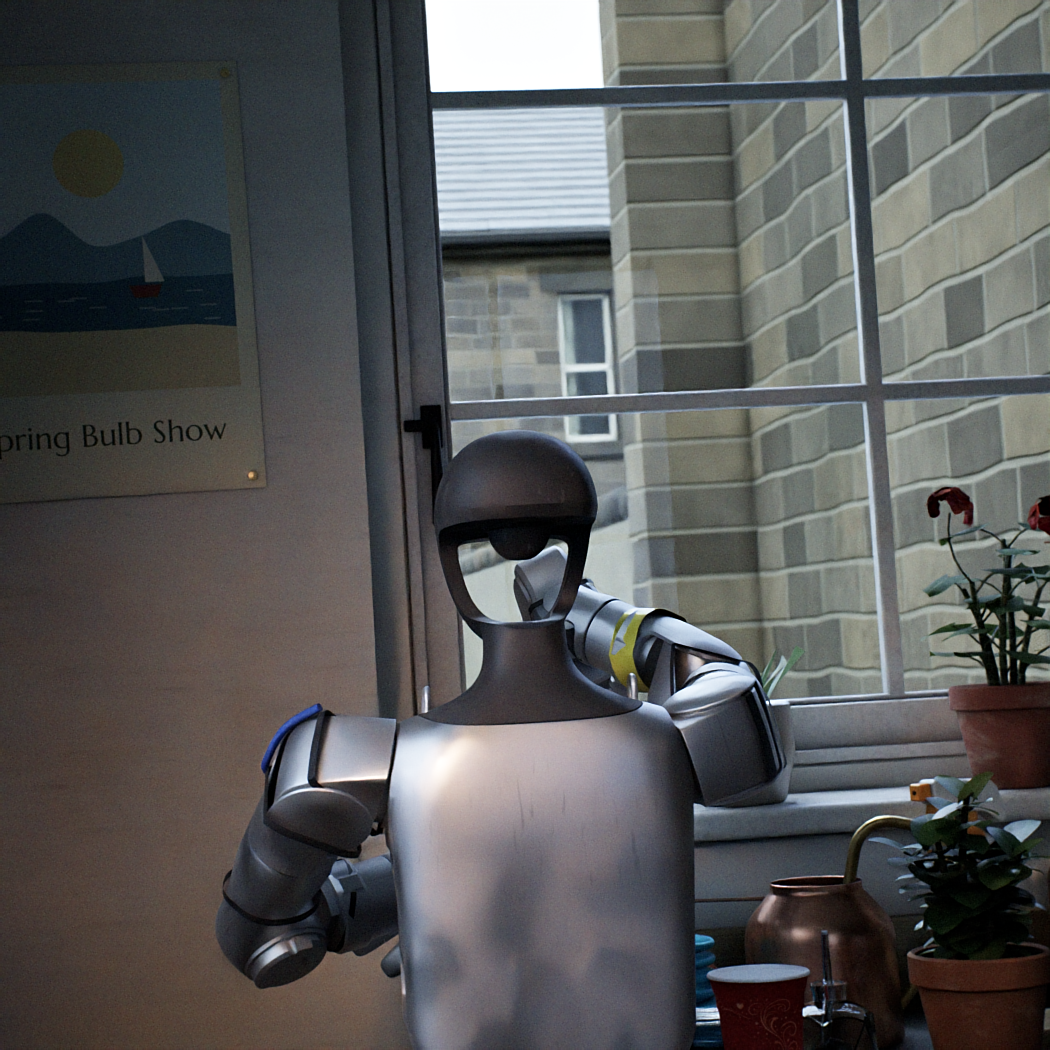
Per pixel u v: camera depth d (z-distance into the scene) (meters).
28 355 2.144
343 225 2.197
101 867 2.121
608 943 1.474
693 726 1.524
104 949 2.116
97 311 2.156
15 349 2.143
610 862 1.476
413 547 2.328
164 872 2.129
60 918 2.113
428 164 2.375
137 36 2.182
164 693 2.141
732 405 2.415
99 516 2.144
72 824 2.120
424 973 1.466
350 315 2.191
